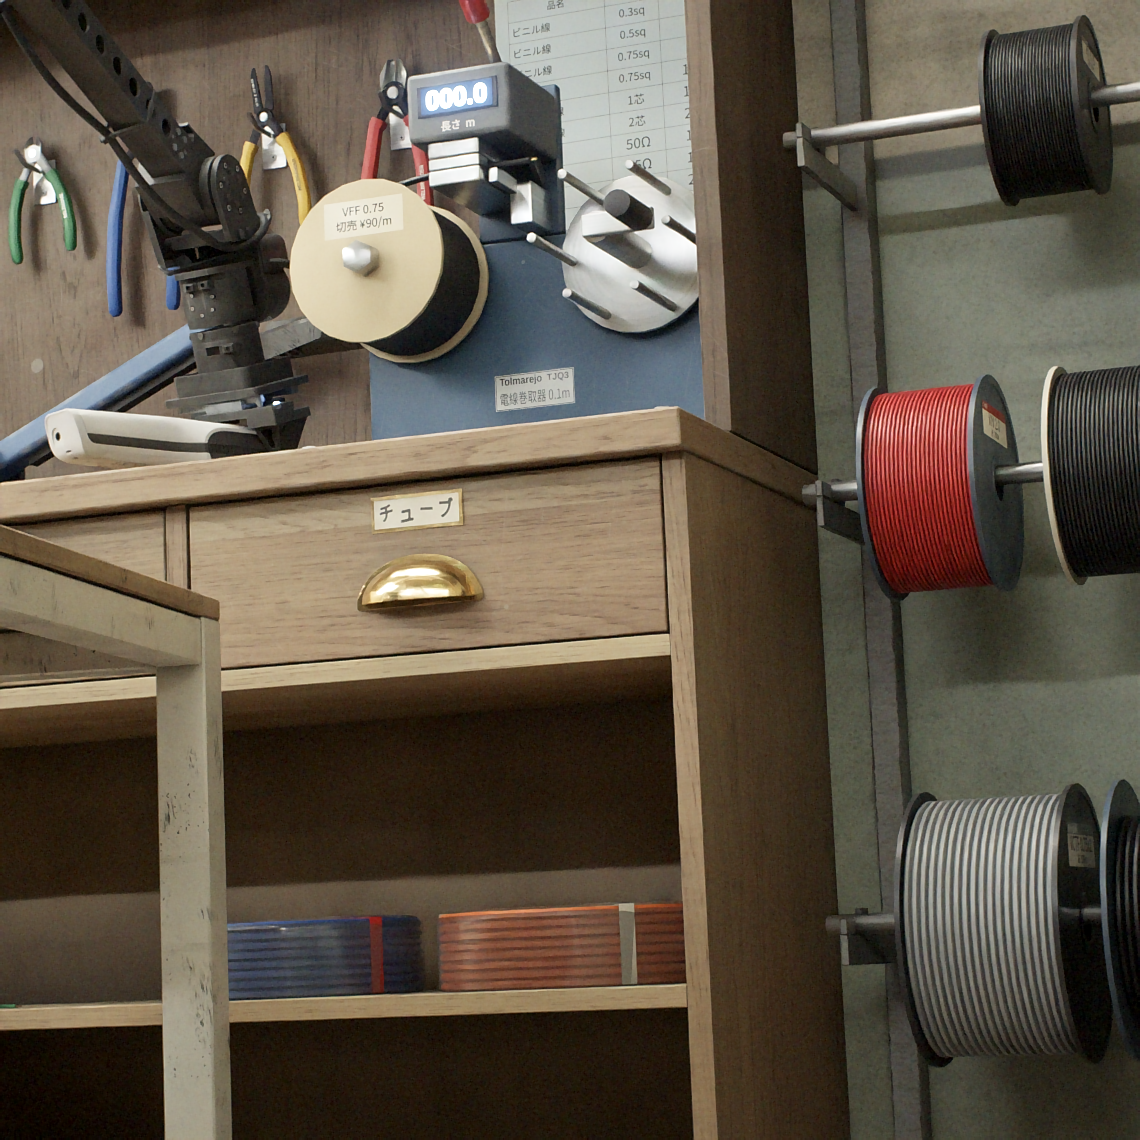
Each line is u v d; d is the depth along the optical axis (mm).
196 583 2204
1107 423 2072
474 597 2113
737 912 2084
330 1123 2469
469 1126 2421
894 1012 2274
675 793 2390
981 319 2350
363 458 2140
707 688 2066
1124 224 2316
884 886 2290
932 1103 2285
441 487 2137
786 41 2415
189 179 2314
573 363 2316
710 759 2058
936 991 2059
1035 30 2173
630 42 2489
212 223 2349
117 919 2571
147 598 1895
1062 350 2322
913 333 2370
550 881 2422
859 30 2393
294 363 2575
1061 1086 2249
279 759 2531
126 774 2586
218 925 1983
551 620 2091
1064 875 2051
